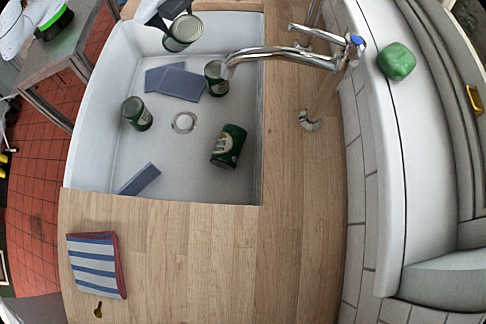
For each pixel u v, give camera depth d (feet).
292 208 1.472
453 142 0.927
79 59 1.822
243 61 1.012
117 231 1.400
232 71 1.095
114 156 2.403
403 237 0.830
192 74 2.613
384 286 0.779
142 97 2.597
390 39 1.103
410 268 0.746
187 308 1.296
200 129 2.511
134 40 2.386
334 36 0.826
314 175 1.526
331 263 1.389
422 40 1.071
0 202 4.087
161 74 2.649
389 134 0.938
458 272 0.438
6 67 3.873
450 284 0.459
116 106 2.337
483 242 0.564
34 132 4.702
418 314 0.553
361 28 1.105
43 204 4.244
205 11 2.049
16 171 4.396
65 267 1.299
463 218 0.789
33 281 3.659
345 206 1.481
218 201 2.337
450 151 0.935
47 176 4.420
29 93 1.901
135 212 1.437
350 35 0.831
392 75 0.967
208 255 1.390
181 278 1.346
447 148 0.938
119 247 1.374
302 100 1.656
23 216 4.107
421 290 0.622
